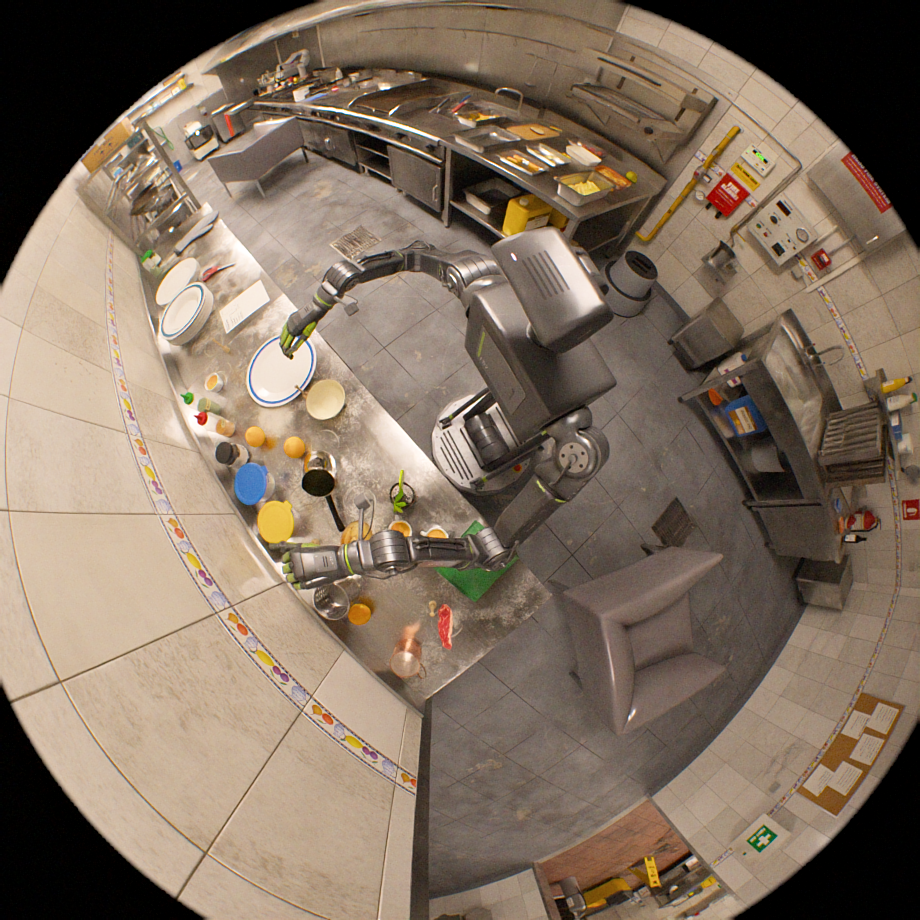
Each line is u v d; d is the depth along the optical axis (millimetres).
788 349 1279
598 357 566
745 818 753
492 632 947
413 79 1136
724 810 996
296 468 935
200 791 168
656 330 2034
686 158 899
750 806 826
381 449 959
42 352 180
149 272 916
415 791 508
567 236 1311
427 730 793
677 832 1120
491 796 1713
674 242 1558
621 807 1762
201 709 294
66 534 211
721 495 1989
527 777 1746
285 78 1213
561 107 1081
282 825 219
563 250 346
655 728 1837
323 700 578
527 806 1721
